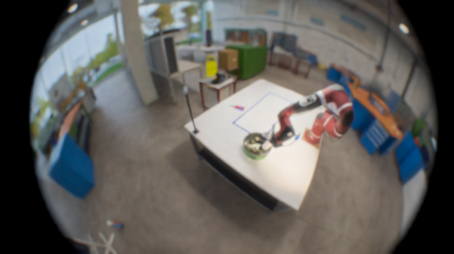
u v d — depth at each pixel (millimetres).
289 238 875
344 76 4082
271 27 8187
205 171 1569
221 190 1385
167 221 990
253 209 1206
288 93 1802
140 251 538
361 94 2112
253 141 1004
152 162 1574
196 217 1097
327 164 1604
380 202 675
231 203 1263
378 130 1346
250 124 1249
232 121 1274
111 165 1353
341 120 489
